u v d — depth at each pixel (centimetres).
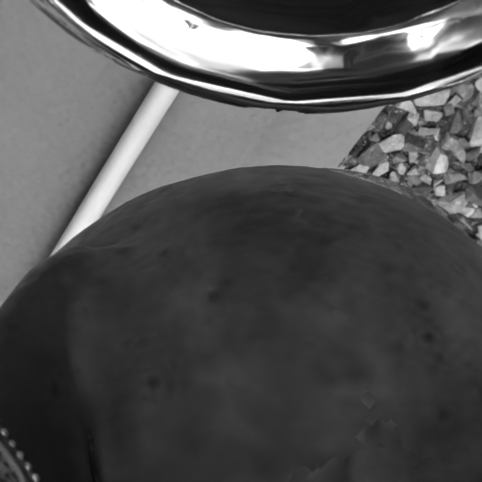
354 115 26.1
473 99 118.8
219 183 15.2
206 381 12.6
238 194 14.6
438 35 11.4
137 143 25.9
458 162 124.4
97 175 27.3
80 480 12.3
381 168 124.1
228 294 13.1
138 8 11.1
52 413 12.5
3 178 27.3
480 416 12.9
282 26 11.6
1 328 12.5
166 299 13.3
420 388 12.8
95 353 13.1
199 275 13.4
